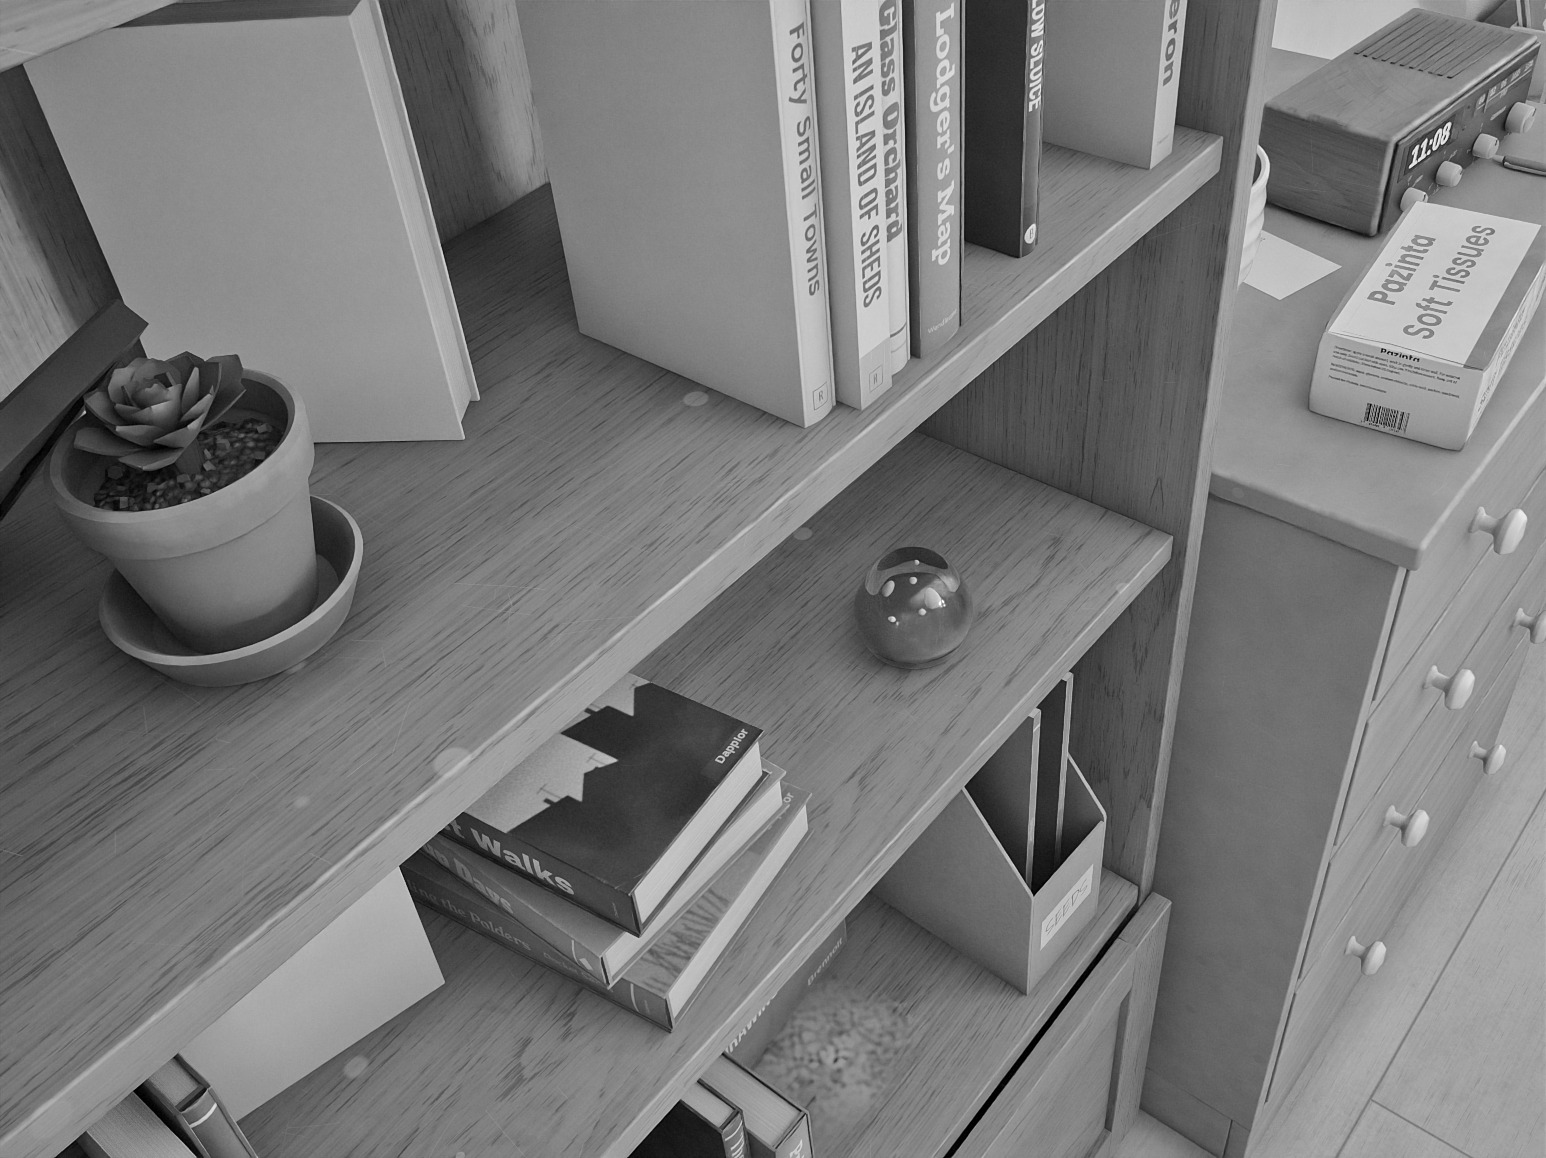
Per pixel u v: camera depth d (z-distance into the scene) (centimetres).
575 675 51.3
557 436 61.6
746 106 52.5
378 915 68.4
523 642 52.5
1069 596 91.1
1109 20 71.4
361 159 53.6
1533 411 101.8
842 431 60.3
